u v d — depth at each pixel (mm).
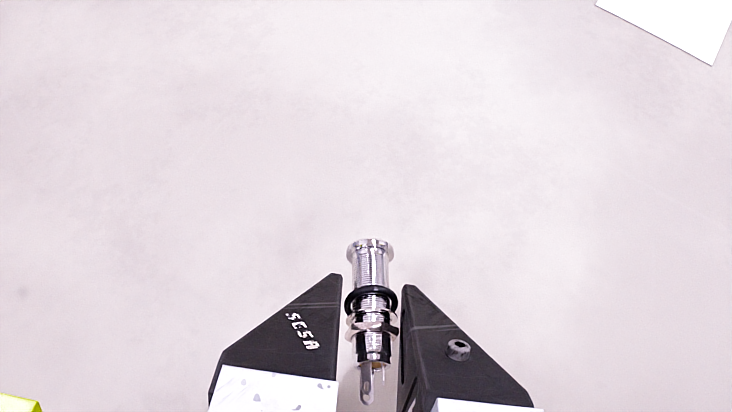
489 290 222
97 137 258
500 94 270
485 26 292
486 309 218
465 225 236
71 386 202
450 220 237
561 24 294
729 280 223
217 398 87
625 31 293
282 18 295
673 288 221
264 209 239
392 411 199
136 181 246
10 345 209
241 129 259
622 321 215
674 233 234
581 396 201
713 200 242
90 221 236
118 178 247
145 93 270
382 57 281
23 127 261
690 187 245
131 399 200
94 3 303
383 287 150
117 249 230
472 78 275
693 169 250
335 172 248
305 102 267
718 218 237
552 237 233
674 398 200
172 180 246
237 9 299
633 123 262
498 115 264
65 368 205
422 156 252
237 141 256
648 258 228
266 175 247
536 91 271
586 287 222
